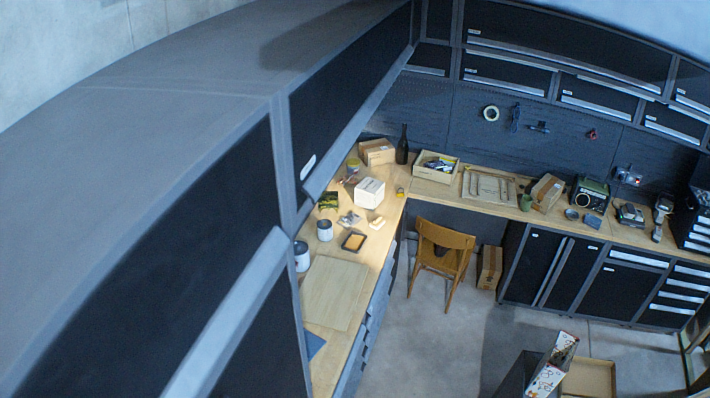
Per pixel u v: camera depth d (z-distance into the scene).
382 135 3.193
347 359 1.848
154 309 0.439
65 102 0.695
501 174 2.870
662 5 0.191
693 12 0.179
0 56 0.564
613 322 2.710
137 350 0.412
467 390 2.481
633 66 1.654
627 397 2.203
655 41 1.615
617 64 1.694
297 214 0.853
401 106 2.987
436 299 3.150
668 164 2.355
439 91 2.729
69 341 0.305
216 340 0.562
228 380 0.663
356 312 1.920
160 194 0.423
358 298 1.989
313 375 1.642
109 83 0.754
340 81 0.940
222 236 0.572
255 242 0.682
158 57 0.881
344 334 1.817
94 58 0.844
